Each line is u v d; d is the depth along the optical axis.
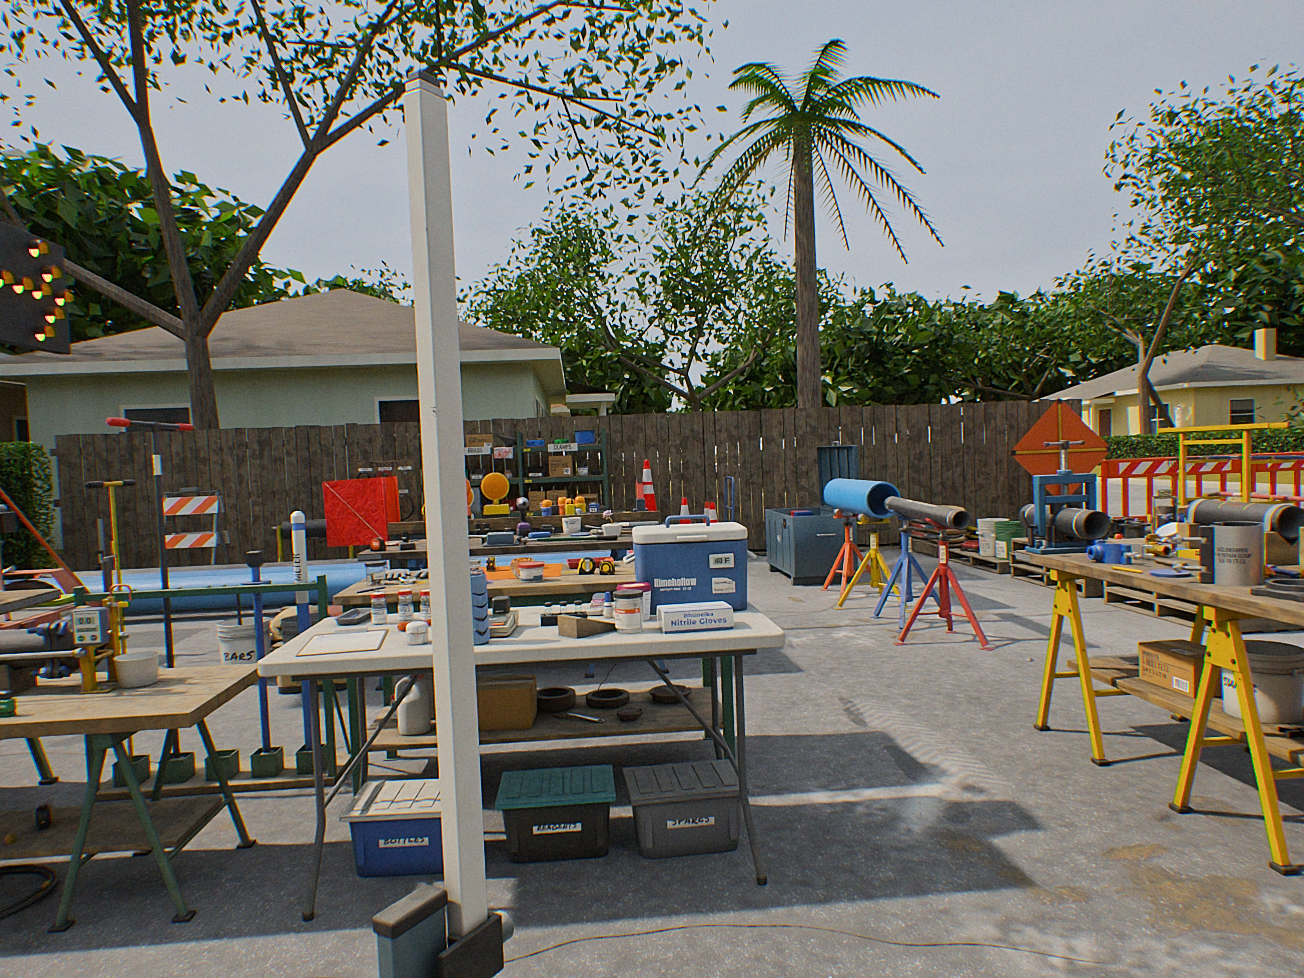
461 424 0.900
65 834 2.672
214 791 3.509
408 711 3.381
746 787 2.628
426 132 0.860
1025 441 10.477
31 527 5.734
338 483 5.965
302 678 2.483
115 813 2.823
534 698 3.533
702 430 10.886
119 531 10.378
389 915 0.847
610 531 5.324
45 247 5.912
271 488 10.497
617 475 10.827
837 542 8.209
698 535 2.886
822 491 9.429
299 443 10.498
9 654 2.653
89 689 2.714
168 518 10.416
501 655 2.468
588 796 2.776
